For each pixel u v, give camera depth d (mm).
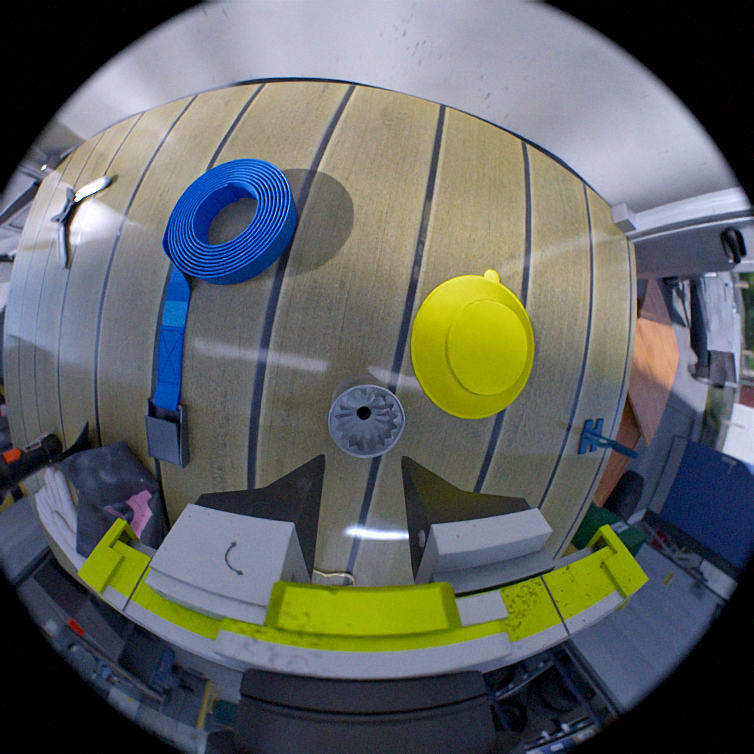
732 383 1012
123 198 122
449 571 59
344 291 169
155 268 145
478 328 165
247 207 149
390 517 199
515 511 70
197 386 165
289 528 62
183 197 118
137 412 159
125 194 122
